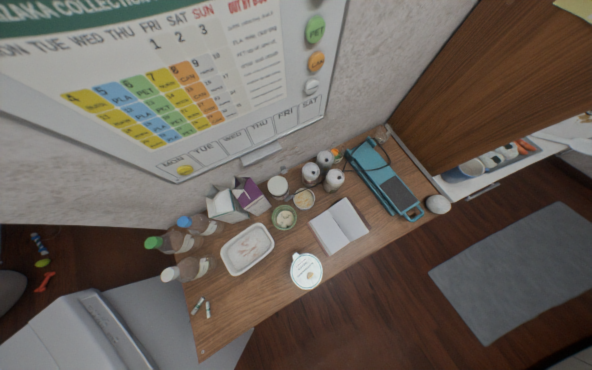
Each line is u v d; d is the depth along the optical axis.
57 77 0.225
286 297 0.626
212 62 0.274
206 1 0.220
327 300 1.378
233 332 0.600
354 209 0.714
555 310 1.373
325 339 1.307
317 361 1.272
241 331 0.600
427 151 0.742
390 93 0.655
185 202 0.624
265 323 1.340
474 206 1.590
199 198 0.647
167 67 0.255
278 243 0.683
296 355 1.283
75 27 0.200
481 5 0.467
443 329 1.325
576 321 1.359
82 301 0.682
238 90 0.333
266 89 0.360
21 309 1.427
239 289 0.637
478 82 0.519
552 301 1.384
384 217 0.708
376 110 0.721
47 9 0.188
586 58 0.395
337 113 0.594
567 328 1.346
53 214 0.414
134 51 0.229
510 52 0.456
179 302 0.989
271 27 0.272
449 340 1.308
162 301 0.922
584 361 1.205
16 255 1.538
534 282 1.416
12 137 0.270
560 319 1.359
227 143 0.446
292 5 0.264
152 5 0.206
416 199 0.682
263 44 0.286
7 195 0.339
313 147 0.736
